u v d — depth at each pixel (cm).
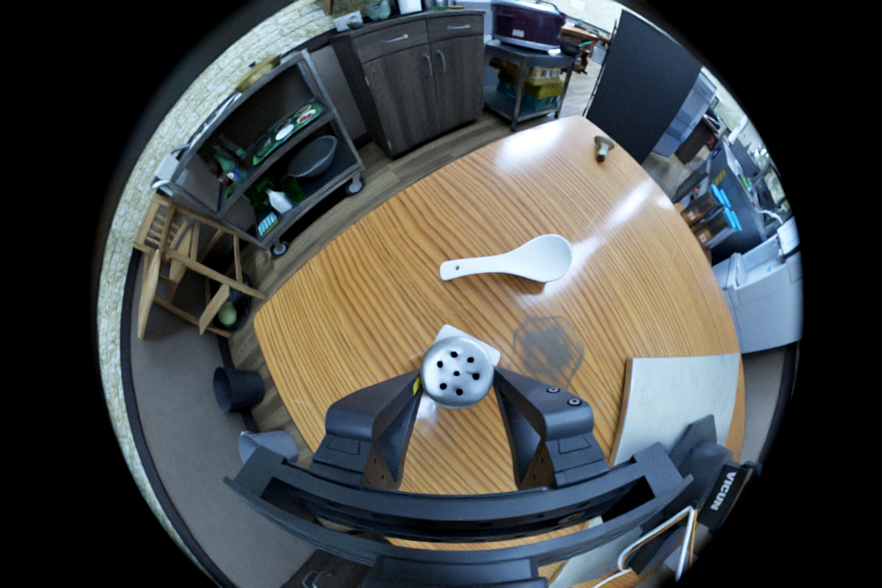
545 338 20.4
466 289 22.1
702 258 20.0
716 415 12.6
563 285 21.3
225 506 31.9
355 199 114.3
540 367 19.7
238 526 28.9
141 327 26.2
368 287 23.0
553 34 46.2
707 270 19.4
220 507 28.7
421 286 22.5
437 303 22.0
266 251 100.2
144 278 35.2
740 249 30.6
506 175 24.9
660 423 15.2
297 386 21.2
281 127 64.9
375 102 73.1
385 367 21.0
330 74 66.1
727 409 11.8
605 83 62.6
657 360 17.0
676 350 18.0
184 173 38.2
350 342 21.8
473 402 10.8
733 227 24.8
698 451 10.3
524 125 120.4
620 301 20.3
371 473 5.7
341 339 22.0
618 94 63.2
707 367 15.2
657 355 18.4
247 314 103.0
